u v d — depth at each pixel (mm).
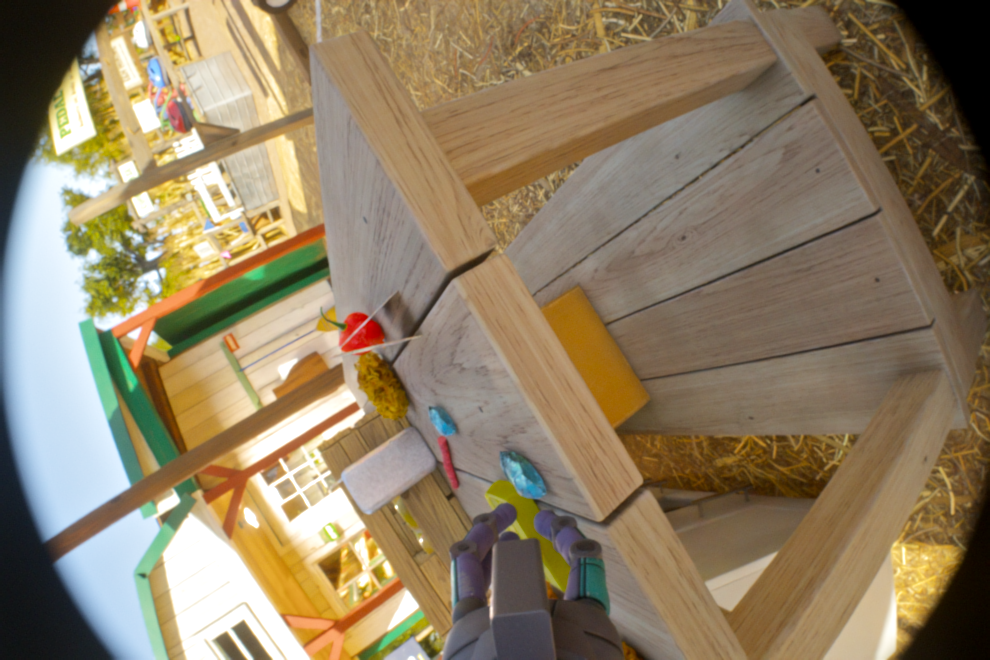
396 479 580
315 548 4568
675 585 221
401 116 222
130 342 3531
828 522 373
